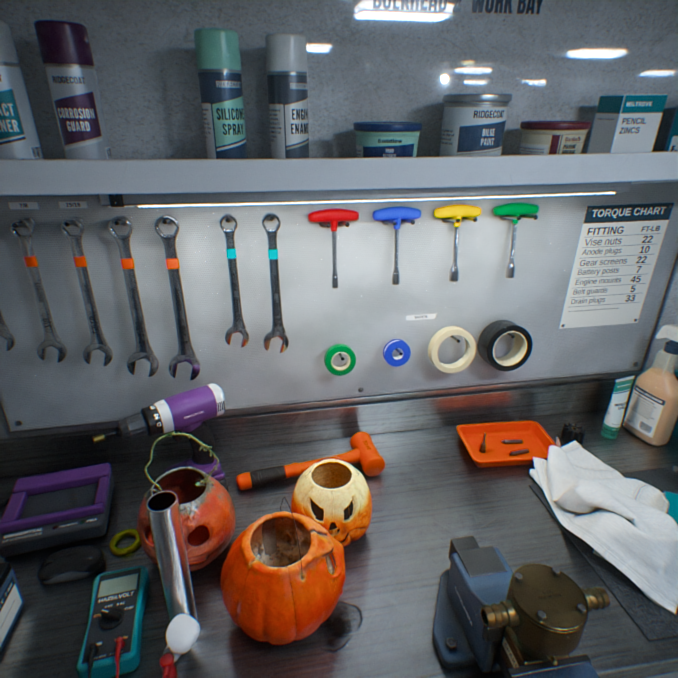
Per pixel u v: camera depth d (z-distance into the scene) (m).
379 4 0.849
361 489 0.883
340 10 0.843
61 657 0.738
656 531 0.879
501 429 1.224
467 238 1.065
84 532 0.912
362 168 0.762
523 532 0.951
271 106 0.796
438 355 1.177
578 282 1.143
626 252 1.133
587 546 0.921
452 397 1.222
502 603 0.590
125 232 0.911
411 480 1.077
